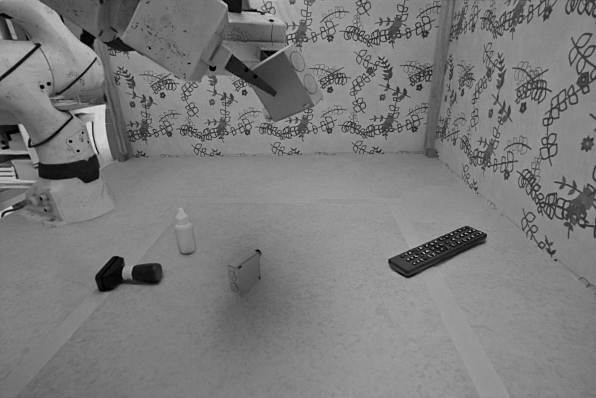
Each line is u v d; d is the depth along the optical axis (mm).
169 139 1266
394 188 911
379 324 455
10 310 509
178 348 429
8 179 3608
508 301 488
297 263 598
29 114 684
